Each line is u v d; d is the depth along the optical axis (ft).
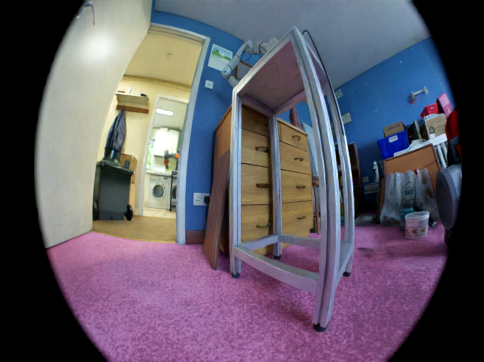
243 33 5.117
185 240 2.872
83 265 0.566
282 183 2.976
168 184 11.394
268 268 1.166
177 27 3.596
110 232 2.043
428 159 1.545
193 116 3.587
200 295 1.168
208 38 4.291
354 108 6.685
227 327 0.759
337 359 0.272
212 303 1.064
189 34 3.860
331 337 0.478
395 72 3.624
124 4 1.006
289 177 3.145
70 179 0.905
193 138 3.497
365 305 0.600
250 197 2.454
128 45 2.109
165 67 6.289
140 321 0.509
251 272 1.822
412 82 2.685
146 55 5.041
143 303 0.727
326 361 0.298
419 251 0.622
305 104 7.500
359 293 0.798
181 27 3.698
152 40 4.371
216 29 4.689
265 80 2.051
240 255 1.575
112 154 3.439
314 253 2.260
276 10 3.924
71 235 0.749
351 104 6.871
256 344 0.586
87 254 0.806
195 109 3.651
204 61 4.074
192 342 0.533
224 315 0.910
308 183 3.578
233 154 1.992
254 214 2.437
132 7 1.350
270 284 1.467
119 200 3.404
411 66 2.453
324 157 0.892
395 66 3.516
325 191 0.838
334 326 0.566
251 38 5.387
